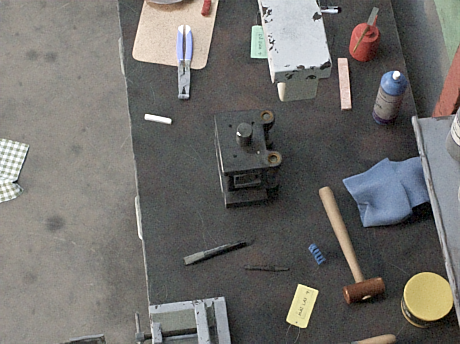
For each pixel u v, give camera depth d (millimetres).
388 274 2613
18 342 3412
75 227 3582
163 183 2715
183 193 2703
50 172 3668
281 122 2791
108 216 3599
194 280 2604
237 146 2592
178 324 2534
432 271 2616
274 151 2587
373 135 2775
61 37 3900
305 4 1032
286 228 2663
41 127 3742
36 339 3417
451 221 2271
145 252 2635
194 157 2746
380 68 2861
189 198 2697
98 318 3447
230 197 2666
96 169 3674
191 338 2520
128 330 3430
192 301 2566
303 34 1018
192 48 2883
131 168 3676
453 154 2317
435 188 2304
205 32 2905
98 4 3962
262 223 2669
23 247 3550
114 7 3957
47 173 3666
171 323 2535
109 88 3810
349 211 2684
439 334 2549
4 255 3538
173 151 2754
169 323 2534
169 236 2653
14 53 3870
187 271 2614
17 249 3547
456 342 2540
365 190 2674
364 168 2735
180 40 2873
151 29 2908
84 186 3646
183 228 2662
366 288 2555
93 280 3502
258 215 2678
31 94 3798
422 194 2642
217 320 2503
